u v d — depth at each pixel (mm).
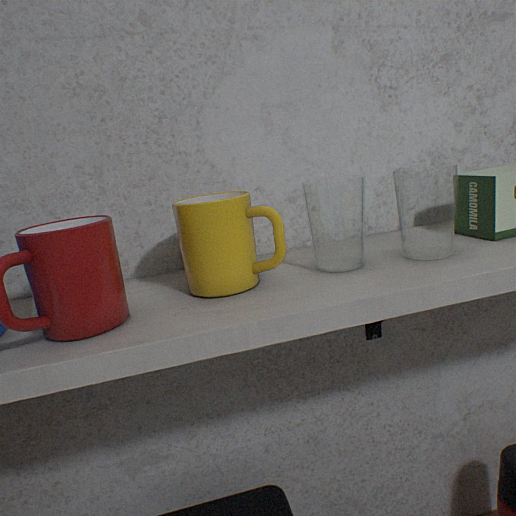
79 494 599
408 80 574
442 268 428
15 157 494
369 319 384
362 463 693
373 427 682
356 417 671
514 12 586
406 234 582
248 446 641
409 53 567
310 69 544
